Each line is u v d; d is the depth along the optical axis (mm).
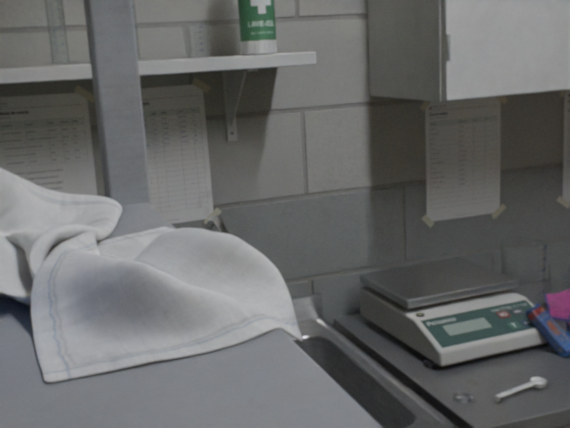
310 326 1793
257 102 1712
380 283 1717
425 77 1554
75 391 297
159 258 402
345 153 1806
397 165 1858
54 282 383
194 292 347
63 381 306
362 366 1559
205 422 266
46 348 339
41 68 1338
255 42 1524
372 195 1849
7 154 1551
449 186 1915
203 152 1686
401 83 1650
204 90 1664
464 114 1893
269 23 1525
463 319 1594
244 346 331
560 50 1561
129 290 354
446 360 1512
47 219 560
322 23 1731
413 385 1493
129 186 655
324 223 1819
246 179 1734
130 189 655
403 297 1618
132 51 636
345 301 1875
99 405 284
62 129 1579
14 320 381
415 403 1390
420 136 1866
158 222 582
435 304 1661
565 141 2008
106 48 629
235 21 1667
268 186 1755
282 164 1757
